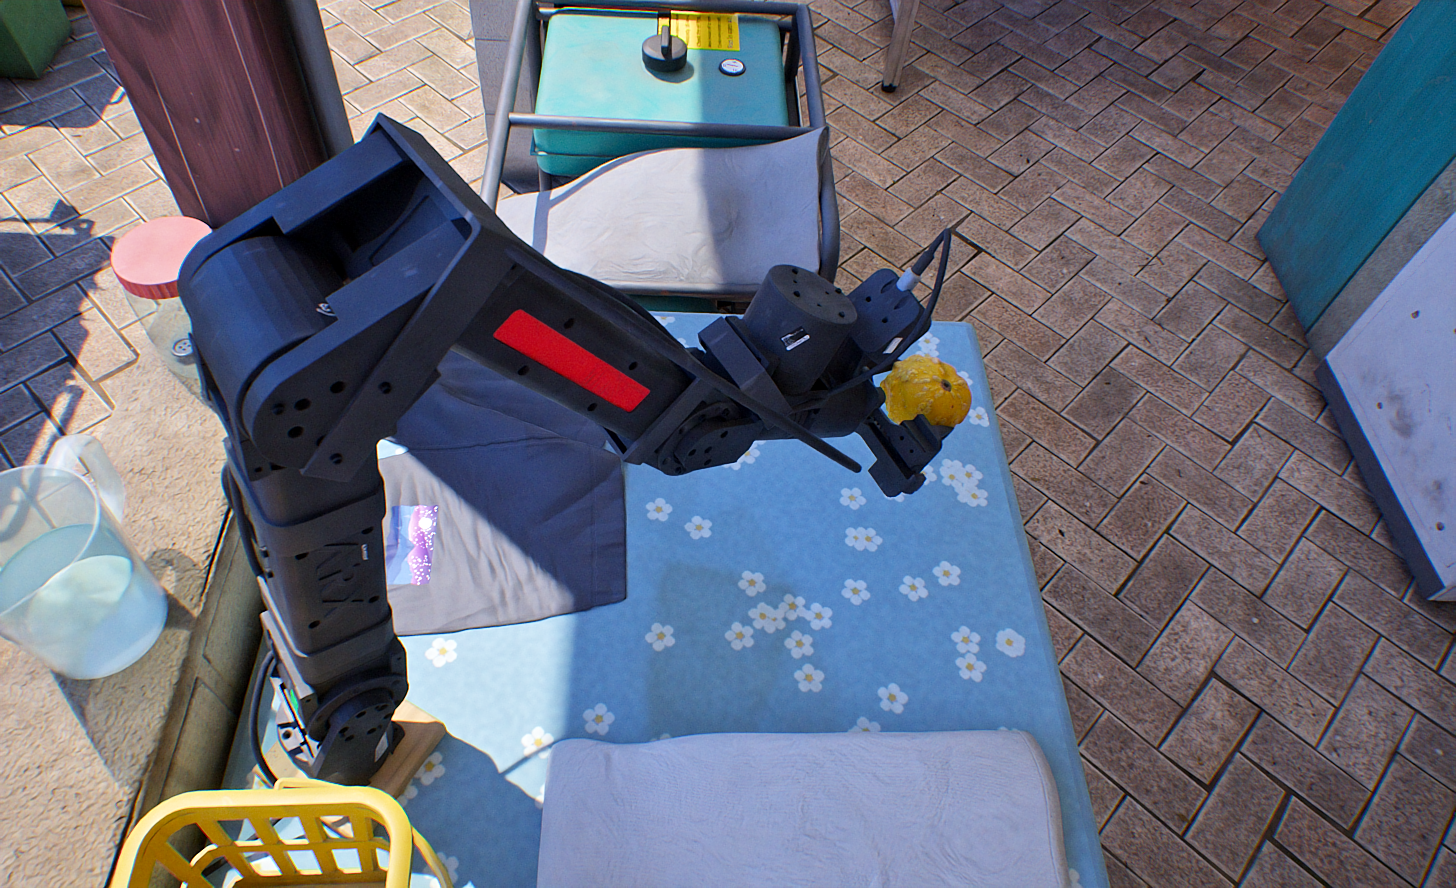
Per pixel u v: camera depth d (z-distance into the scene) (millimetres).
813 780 620
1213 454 1962
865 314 616
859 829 613
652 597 732
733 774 620
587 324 429
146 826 493
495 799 637
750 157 1527
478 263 334
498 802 636
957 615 739
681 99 1610
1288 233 2256
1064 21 2950
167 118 750
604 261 1458
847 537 775
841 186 2408
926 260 594
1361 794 1555
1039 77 2753
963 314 2168
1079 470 1923
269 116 751
